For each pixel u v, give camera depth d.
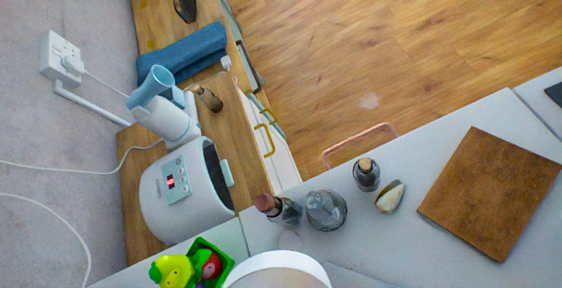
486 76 1.202
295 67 1.533
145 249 0.685
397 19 1.438
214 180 0.688
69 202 0.647
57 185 0.639
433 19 1.374
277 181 0.786
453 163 0.418
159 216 0.604
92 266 0.630
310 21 1.614
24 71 0.697
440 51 1.305
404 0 1.464
